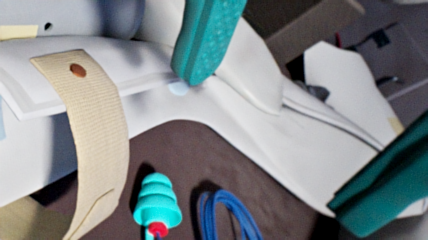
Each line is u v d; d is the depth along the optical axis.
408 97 1.273
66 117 0.280
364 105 0.494
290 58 0.497
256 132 0.401
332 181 0.363
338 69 0.514
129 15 0.285
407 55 1.323
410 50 1.323
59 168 0.254
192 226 0.300
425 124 0.080
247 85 0.261
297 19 0.458
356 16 0.444
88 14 0.259
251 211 0.351
